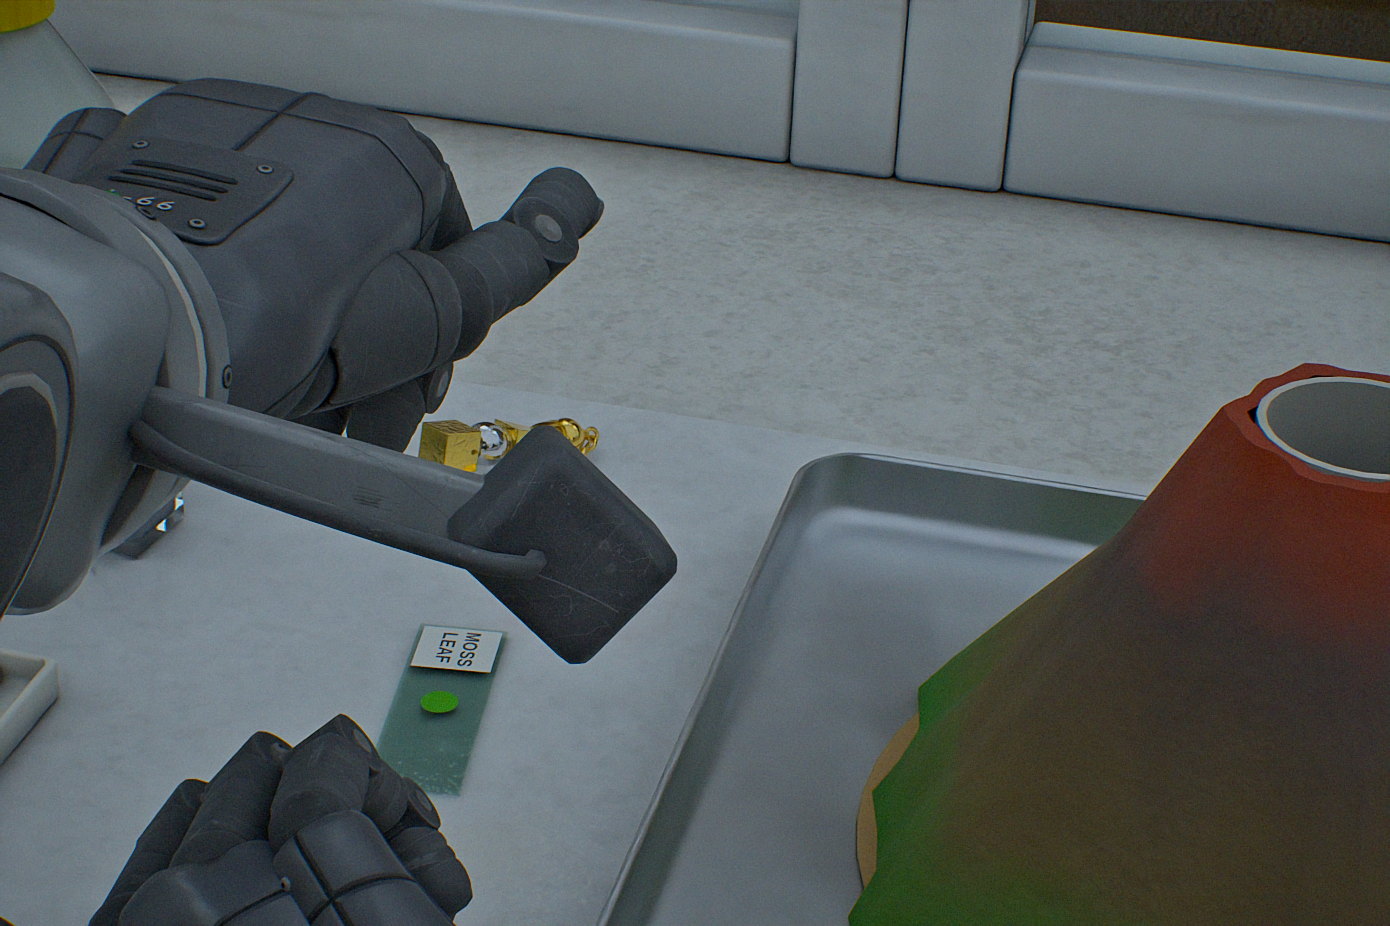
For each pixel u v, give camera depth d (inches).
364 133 18.97
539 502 13.61
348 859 17.16
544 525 13.64
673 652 27.85
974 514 29.89
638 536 13.74
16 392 12.55
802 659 27.61
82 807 25.05
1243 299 38.18
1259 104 39.54
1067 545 29.72
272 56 43.39
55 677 26.44
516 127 42.97
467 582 28.94
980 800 22.97
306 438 14.57
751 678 27.17
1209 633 22.02
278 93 19.48
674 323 36.73
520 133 42.82
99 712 26.46
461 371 35.17
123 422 14.77
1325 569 21.37
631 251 38.84
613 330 36.46
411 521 14.32
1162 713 22.19
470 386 33.11
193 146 18.24
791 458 31.76
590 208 21.24
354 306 18.10
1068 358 36.23
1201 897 21.65
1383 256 39.75
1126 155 40.46
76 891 23.93
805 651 27.75
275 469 14.65
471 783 25.63
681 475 31.28
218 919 17.12
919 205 40.80
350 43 42.90
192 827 18.19
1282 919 21.30
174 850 18.78
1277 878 21.38
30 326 12.56
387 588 28.76
